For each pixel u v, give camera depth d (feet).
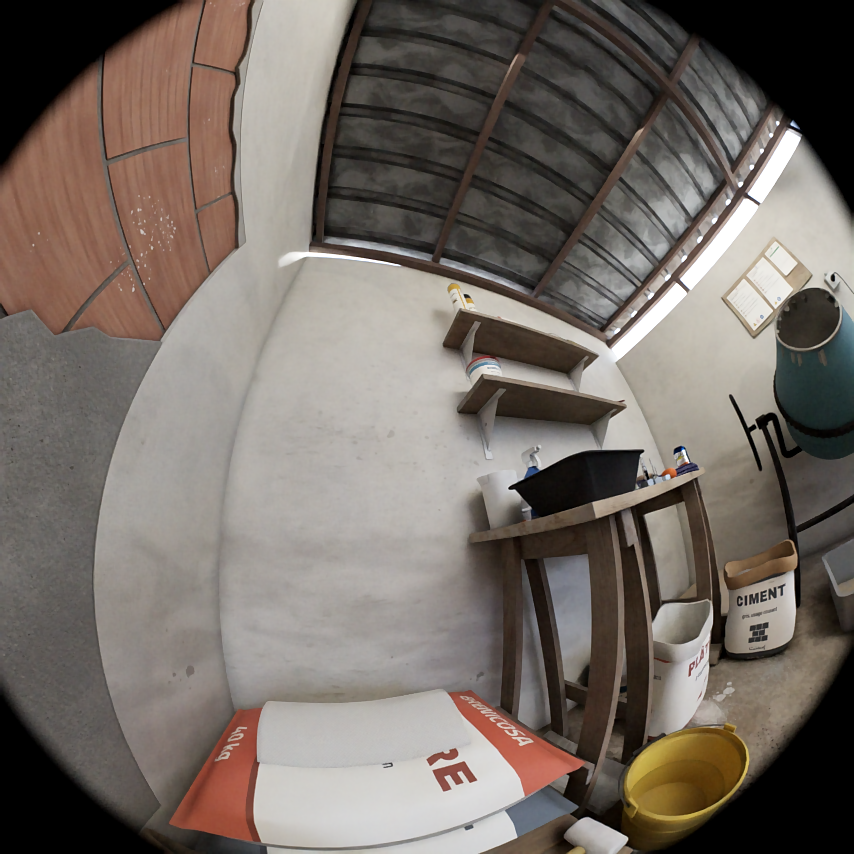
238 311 1.751
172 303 0.897
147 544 0.732
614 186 2.277
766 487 1.373
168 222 0.596
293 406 2.337
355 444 2.334
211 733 0.458
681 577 2.623
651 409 4.331
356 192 3.184
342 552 1.850
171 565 0.893
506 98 1.369
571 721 1.137
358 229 3.892
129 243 0.417
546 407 2.892
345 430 2.374
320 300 3.206
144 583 0.626
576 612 2.007
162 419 0.952
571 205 2.970
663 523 3.089
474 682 1.493
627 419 4.127
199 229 0.884
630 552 1.064
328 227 3.773
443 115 1.826
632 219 2.745
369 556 1.892
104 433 0.522
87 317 0.343
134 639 0.398
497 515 1.947
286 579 1.615
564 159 2.164
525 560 2.031
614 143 1.468
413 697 0.926
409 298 3.749
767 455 1.426
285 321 2.849
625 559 1.089
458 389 3.027
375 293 3.593
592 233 3.380
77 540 0.298
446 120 1.909
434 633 1.686
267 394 2.315
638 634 0.833
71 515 0.296
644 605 0.870
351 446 2.314
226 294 1.466
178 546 1.006
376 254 4.022
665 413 3.948
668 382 3.828
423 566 1.960
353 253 3.964
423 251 4.328
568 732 0.985
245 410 2.166
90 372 0.413
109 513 0.511
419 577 1.906
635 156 1.524
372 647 1.520
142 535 0.708
